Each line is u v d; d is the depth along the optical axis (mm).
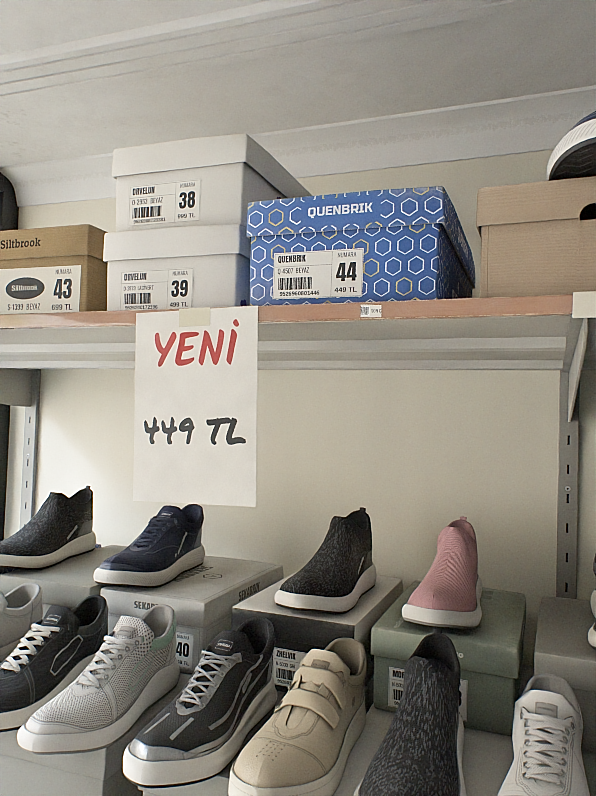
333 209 699
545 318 625
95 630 953
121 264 811
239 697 783
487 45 999
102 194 1527
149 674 873
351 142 1298
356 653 857
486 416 1212
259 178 811
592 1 895
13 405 1519
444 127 1230
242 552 1374
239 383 702
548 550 1166
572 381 918
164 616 966
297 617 923
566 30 959
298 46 992
